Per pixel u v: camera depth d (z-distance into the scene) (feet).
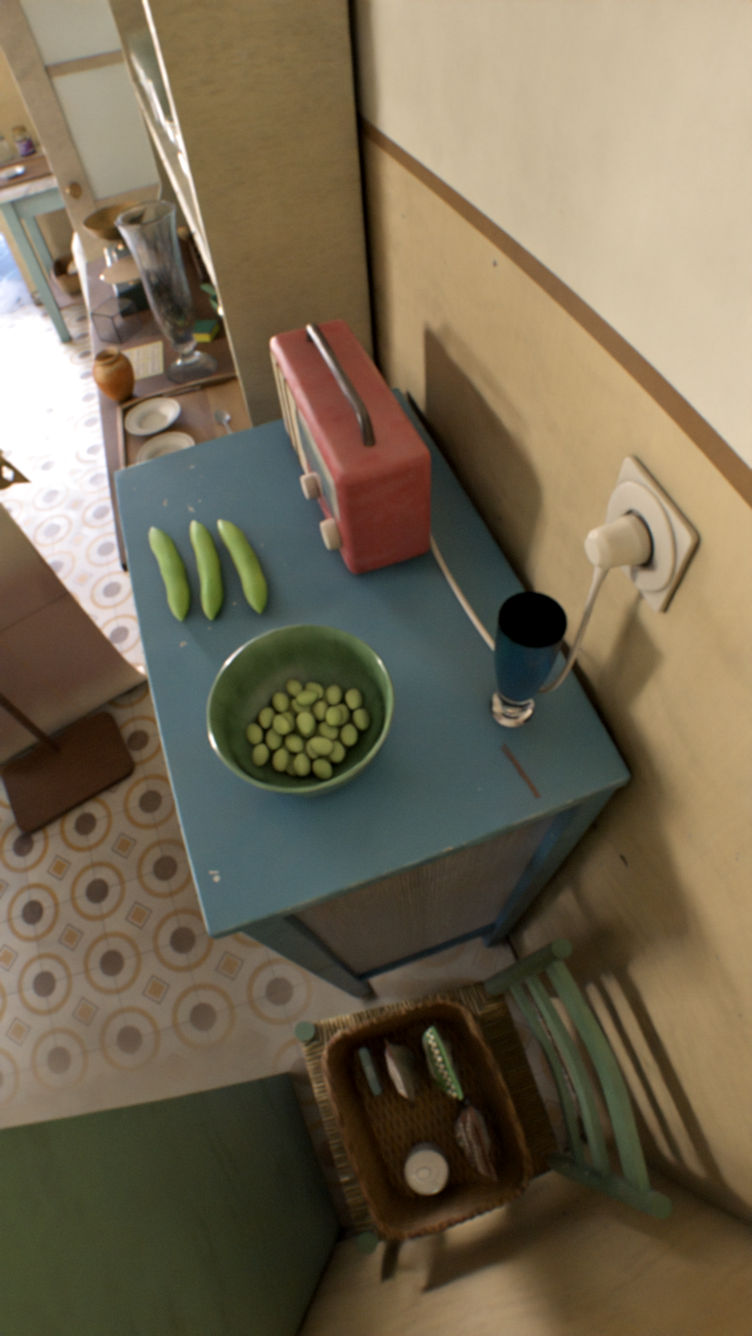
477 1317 2.186
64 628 5.180
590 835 2.534
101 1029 4.896
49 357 9.484
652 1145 2.955
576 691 2.062
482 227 1.635
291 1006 4.982
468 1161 2.983
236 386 4.190
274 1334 2.298
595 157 1.106
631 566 1.537
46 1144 1.510
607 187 1.115
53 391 8.988
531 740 1.989
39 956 5.180
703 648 1.426
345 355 2.159
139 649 6.638
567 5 0.996
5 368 9.453
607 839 2.372
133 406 4.137
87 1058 4.780
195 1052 4.815
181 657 2.175
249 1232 2.563
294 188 2.211
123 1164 1.844
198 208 2.152
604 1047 2.389
